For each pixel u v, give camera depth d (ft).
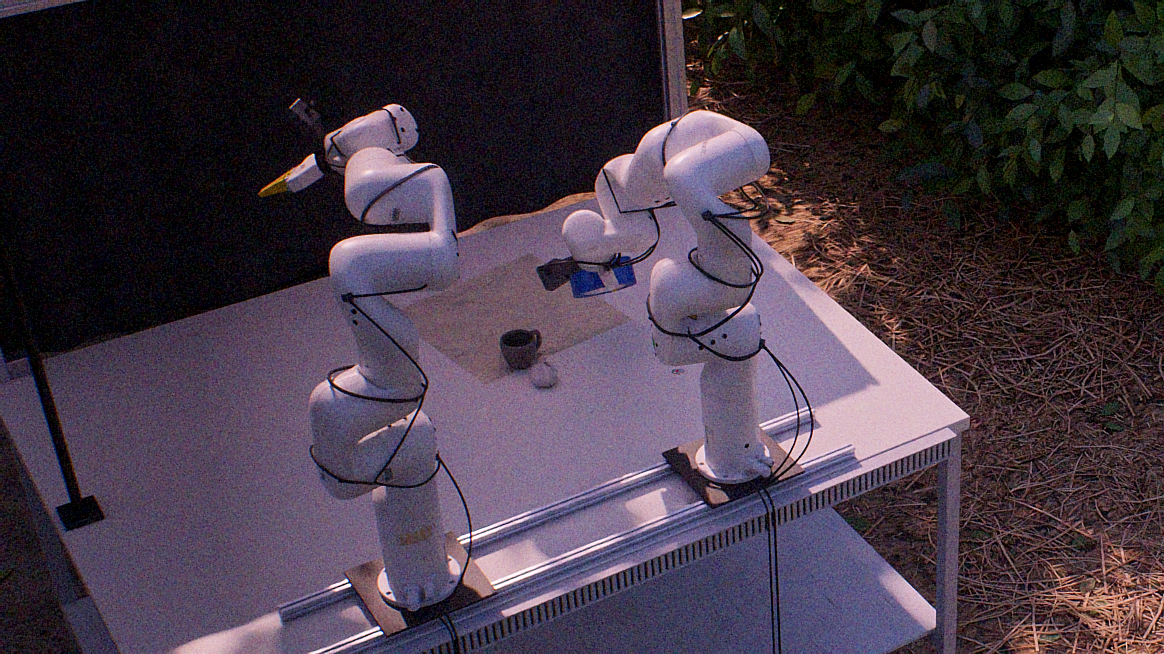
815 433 11.256
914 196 18.497
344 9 11.742
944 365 16.169
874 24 18.827
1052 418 15.583
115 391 11.361
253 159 11.898
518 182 13.056
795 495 10.790
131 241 11.630
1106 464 15.098
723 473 10.721
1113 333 16.577
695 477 10.736
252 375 11.541
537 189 13.158
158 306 11.934
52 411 10.013
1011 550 14.207
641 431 11.214
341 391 8.916
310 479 10.744
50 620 13.271
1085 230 16.134
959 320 16.749
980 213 18.273
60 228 11.373
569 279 11.067
